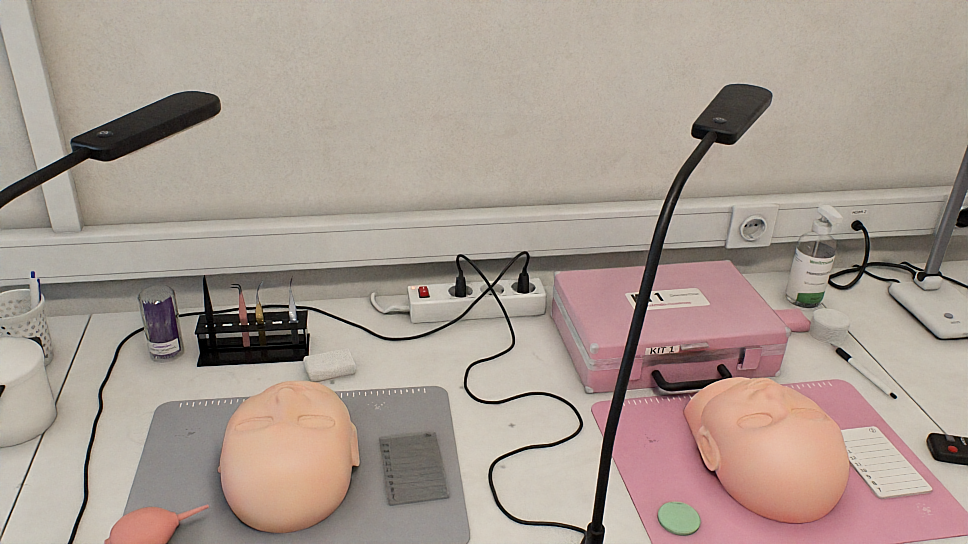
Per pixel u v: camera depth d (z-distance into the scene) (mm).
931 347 1362
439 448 1119
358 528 999
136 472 1066
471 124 1350
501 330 1364
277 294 1448
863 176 1524
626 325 1236
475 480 1075
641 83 1363
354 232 1370
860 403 1229
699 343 1216
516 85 1330
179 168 1308
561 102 1357
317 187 1361
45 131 1225
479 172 1395
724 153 1453
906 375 1296
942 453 1127
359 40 1255
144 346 1298
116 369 1248
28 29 1154
